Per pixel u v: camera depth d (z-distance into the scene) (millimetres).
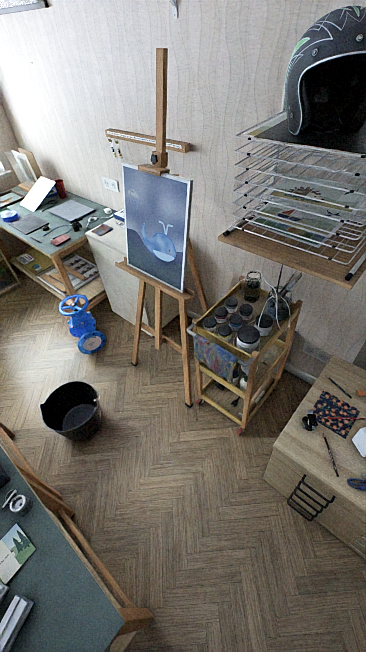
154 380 2137
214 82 1283
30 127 2471
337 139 867
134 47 1433
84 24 1542
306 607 1293
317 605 1295
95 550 1491
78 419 1975
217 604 1323
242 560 1418
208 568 1409
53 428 1800
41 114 2260
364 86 856
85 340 2235
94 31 1527
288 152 1202
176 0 1191
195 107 1407
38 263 2911
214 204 1673
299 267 1071
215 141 1442
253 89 1198
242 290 1641
